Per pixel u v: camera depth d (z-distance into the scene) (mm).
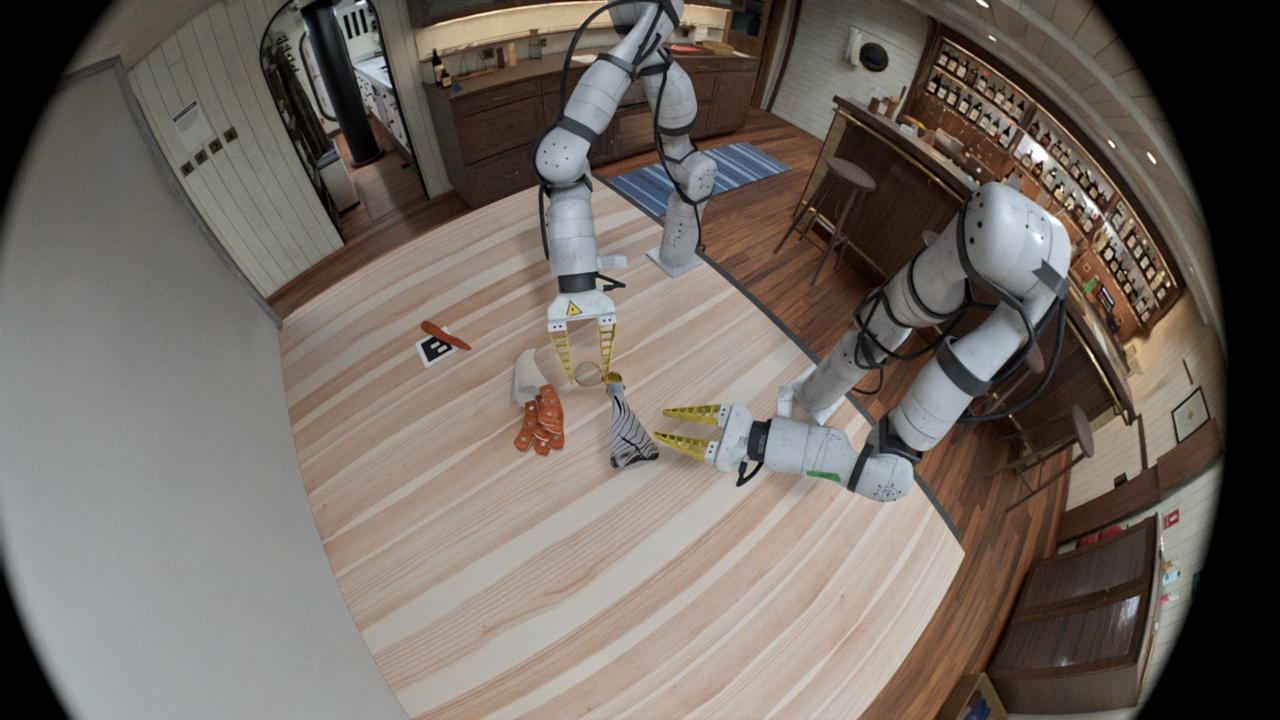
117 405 201
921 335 2007
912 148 1309
